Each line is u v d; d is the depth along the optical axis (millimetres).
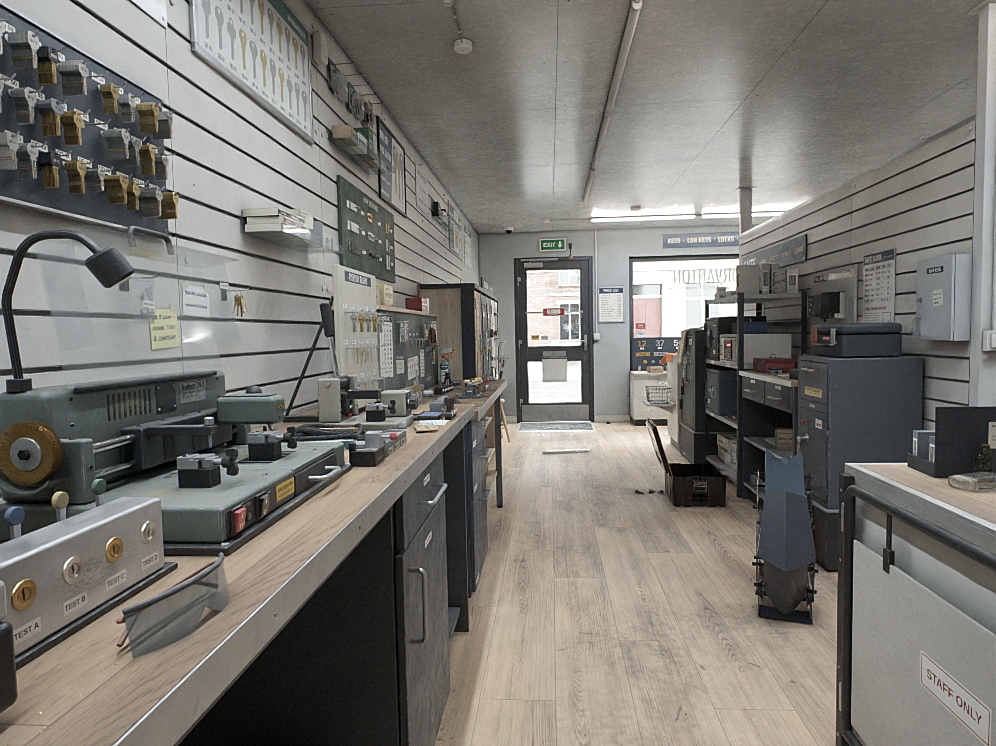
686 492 4132
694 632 2431
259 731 1372
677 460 5617
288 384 2158
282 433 1791
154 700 478
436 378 3896
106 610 632
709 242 7796
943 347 2806
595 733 1834
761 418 4271
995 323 2543
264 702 1367
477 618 2589
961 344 2683
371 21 2539
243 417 1145
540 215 6851
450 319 4304
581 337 8010
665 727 1855
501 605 2708
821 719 1877
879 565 1388
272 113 2058
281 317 2110
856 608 1497
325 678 1352
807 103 3578
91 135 1215
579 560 3220
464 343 4293
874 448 2957
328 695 1354
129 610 542
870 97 3505
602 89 3306
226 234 1758
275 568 746
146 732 459
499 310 8056
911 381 2924
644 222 7438
